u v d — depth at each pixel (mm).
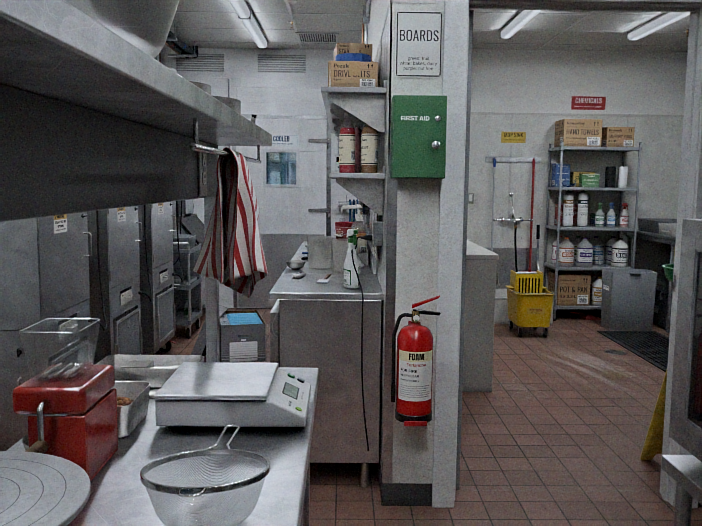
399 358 2725
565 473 3274
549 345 5855
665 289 6694
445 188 2764
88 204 824
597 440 3699
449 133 2740
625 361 5354
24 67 527
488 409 4185
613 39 6467
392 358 2746
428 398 2727
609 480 3202
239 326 5150
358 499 2983
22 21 382
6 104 622
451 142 2744
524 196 7191
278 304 3165
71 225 3403
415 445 2902
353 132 3045
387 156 2786
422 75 2727
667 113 7116
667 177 7191
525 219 7218
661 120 7123
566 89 7073
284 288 3077
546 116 7101
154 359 1695
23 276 3047
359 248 3977
